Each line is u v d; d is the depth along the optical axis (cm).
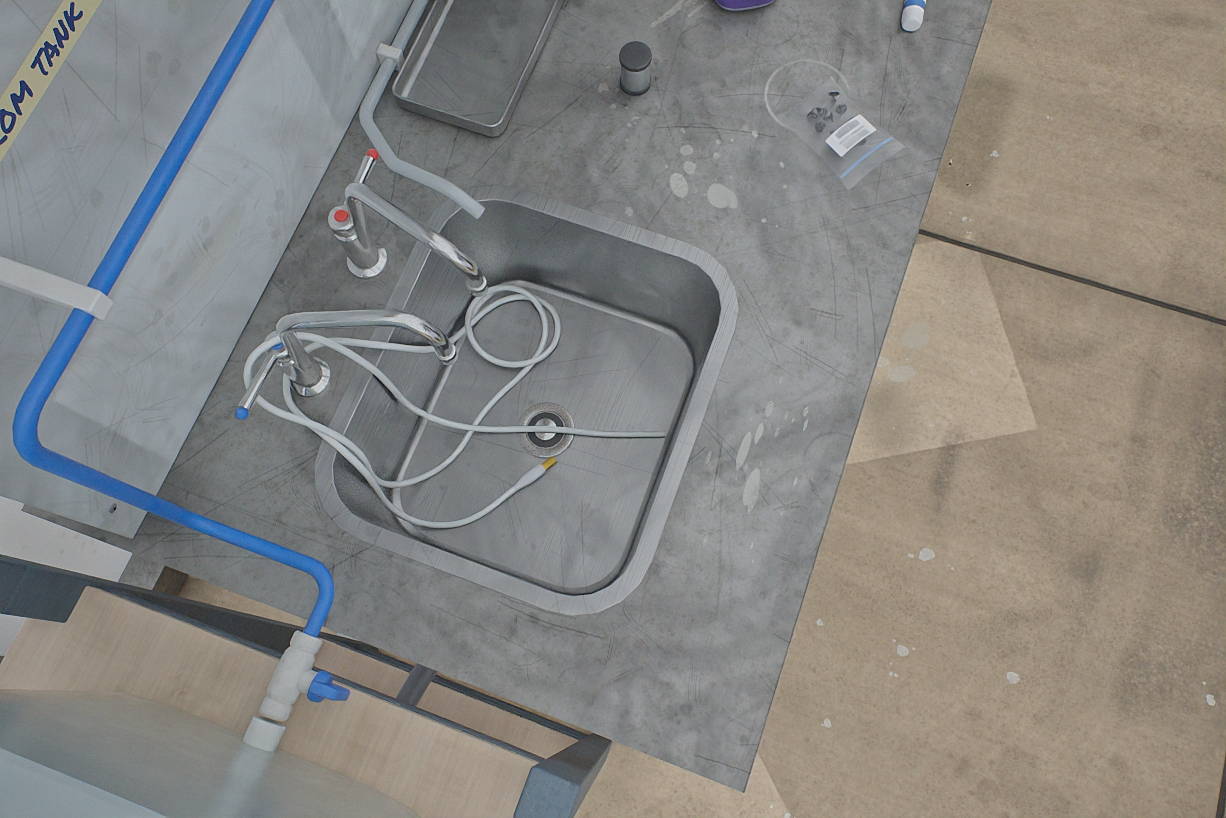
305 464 81.6
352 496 84.3
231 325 83.2
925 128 90.0
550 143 90.4
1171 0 200.2
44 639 75.5
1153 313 180.0
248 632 109.3
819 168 89.0
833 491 79.9
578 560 92.8
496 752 72.2
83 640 75.4
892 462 172.7
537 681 75.9
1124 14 199.6
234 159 75.6
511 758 72.1
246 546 73.6
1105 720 159.0
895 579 166.5
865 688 161.2
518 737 125.7
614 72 92.6
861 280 85.5
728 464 80.8
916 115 90.4
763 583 77.8
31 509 81.0
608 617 77.2
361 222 77.9
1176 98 193.4
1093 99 193.9
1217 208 186.1
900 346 179.2
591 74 92.6
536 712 161.3
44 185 58.3
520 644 76.8
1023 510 169.6
